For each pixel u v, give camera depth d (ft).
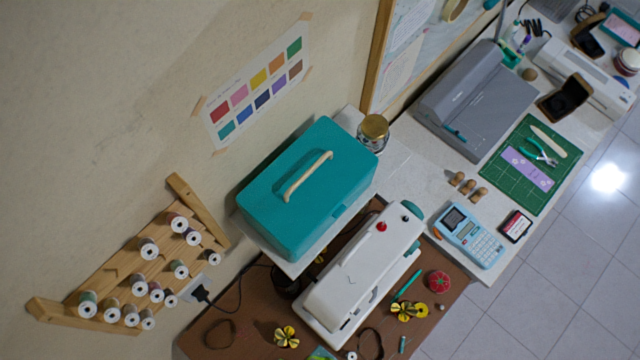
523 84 4.984
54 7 1.131
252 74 2.101
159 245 2.327
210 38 1.702
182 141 2.029
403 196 4.660
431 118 4.735
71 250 1.931
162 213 2.323
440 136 4.867
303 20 2.128
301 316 3.969
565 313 6.642
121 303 2.478
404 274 4.365
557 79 5.190
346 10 2.410
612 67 5.307
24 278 1.791
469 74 4.773
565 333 6.536
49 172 1.519
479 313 6.628
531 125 4.971
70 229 1.826
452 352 6.425
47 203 1.613
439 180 4.733
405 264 4.131
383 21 2.760
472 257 4.343
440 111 4.635
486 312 6.634
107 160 1.718
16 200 1.478
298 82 2.538
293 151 2.860
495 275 4.379
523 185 4.717
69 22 1.198
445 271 4.384
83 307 2.024
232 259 3.909
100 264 2.207
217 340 4.119
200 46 1.689
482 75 4.845
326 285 3.426
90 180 1.719
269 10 1.873
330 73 2.812
